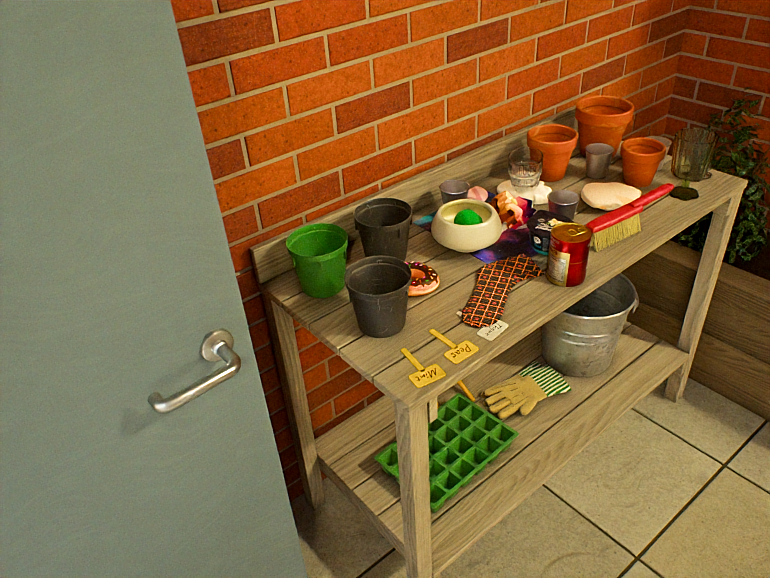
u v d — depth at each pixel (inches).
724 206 66.75
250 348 40.02
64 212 29.00
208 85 47.20
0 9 24.31
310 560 69.29
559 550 68.53
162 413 37.49
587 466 77.00
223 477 43.21
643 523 70.51
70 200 28.96
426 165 65.57
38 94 26.35
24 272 28.91
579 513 72.23
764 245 87.31
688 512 71.27
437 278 53.87
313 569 68.44
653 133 93.04
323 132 55.61
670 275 82.93
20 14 24.80
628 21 77.34
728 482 74.06
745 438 78.98
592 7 71.85
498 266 55.86
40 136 27.05
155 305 34.17
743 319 77.48
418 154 64.16
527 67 69.39
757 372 78.99
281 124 52.72
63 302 30.71
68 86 26.97
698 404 83.80
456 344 48.60
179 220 33.04
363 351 48.58
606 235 59.00
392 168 62.69
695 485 73.99
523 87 70.10
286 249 56.65
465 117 66.50
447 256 58.32
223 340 37.68
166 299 34.47
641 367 77.66
